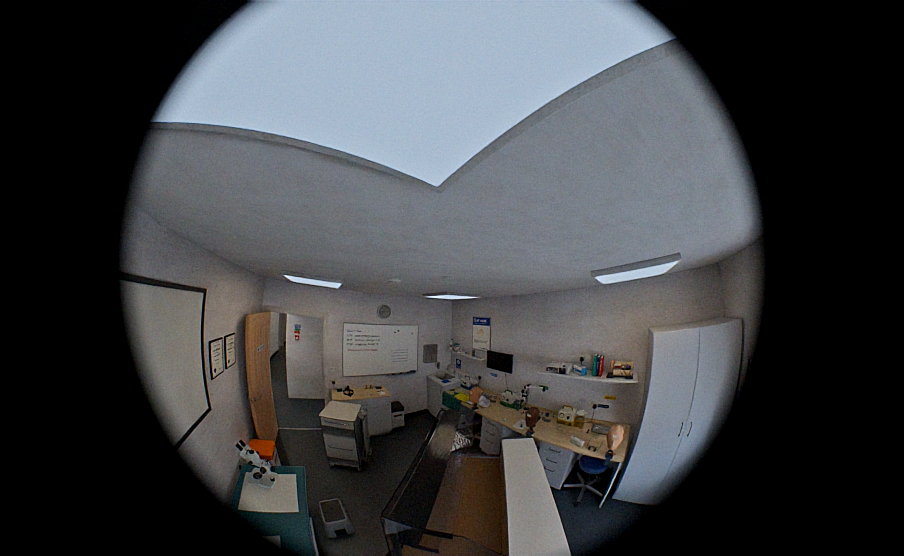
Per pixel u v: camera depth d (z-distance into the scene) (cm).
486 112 13.4
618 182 23.0
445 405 262.3
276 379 298.1
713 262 53.4
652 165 16.1
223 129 8.6
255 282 163.2
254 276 158.9
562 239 52.1
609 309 154.8
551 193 30.7
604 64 5.7
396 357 301.6
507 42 6.8
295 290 226.8
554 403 177.5
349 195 33.7
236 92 5.9
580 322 181.7
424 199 36.1
